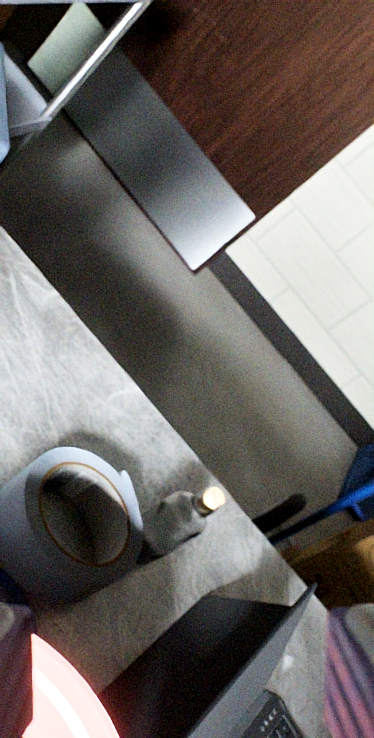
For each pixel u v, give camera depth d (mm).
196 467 804
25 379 708
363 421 2911
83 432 722
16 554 583
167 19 2501
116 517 647
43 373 727
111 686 597
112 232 2613
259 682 652
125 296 2476
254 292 2877
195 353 2572
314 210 2671
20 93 1694
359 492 1993
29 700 101
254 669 586
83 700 348
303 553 1937
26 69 2781
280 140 2494
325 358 2874
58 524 648
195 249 2760
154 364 2395
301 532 2454
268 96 2459
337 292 2755
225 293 2903
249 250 2822
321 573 1794
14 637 95
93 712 347
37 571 579
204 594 718
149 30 2538
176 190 2706
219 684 577
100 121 2729
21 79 1699
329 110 2398
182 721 542
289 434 2698
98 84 2680
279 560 816
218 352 2667
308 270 2765
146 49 2566
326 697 101
